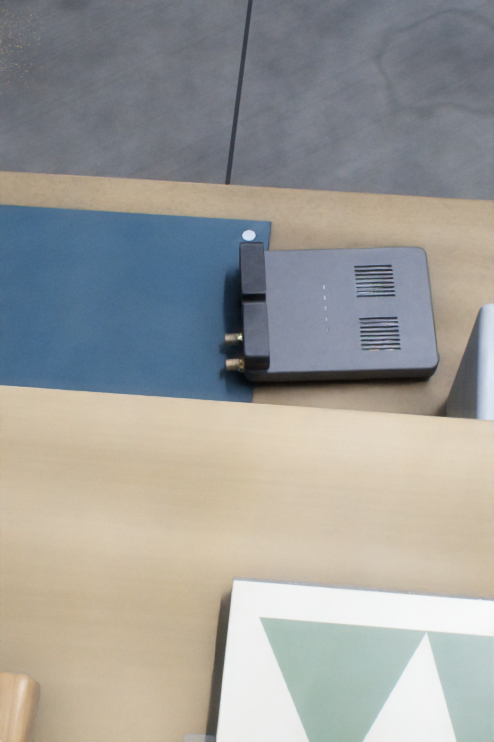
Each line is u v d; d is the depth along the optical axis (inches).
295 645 12.72
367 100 81.76
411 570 13.40
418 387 34.90
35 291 36.40
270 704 12.48
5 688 12.35
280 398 34.89
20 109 82.29
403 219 37.18
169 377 35.13
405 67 82.78
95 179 38.09
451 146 80.08
